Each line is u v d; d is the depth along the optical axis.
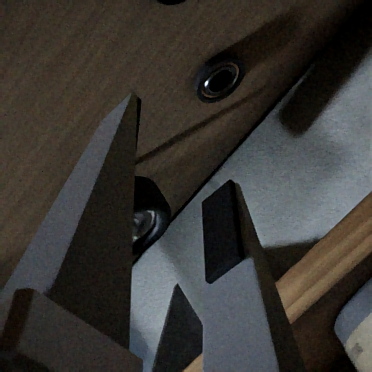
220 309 0.139
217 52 0.370
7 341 0.065
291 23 0.386
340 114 0.418
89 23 0.305
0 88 0.306
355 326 0.273
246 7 0.354
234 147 0.460
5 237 0.398
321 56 0.432
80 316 0.080
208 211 0.167
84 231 0.094
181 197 0.474
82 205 0.101
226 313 0.136
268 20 0.372
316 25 0.400
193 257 0.482
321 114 0.427
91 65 0.326
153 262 0.507
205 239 0.159
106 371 0.072
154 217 0.393
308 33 0.402
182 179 0.455
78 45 0.312
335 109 0.421
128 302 0.090
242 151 0.464
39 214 0.398
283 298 0.261
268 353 0.119
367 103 0.407
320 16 0.395
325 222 0.416
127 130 0.134
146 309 0.506
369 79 0.408
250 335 0.126
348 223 0.247
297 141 0.436
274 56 0.402
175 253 0.493
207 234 0.160
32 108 0.327
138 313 0.511
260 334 0.124
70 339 0.070
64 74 0.321
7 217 0.384
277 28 0.382
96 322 0.081
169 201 0.469
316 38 0.411
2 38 0.285
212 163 0.460
